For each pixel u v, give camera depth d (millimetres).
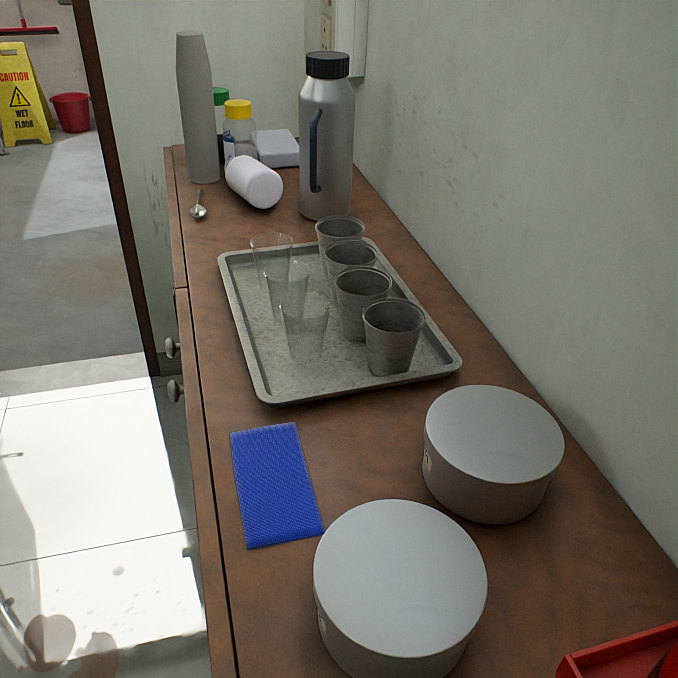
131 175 1621
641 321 498
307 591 465
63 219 3018
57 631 1317
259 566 481
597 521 526
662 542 507
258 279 840
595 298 553
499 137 678
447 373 660
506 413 542
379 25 996
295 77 1582
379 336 627
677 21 419
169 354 945
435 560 417
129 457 1742
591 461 584
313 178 923
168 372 2035
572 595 467
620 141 493
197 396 649
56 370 2052
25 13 3868
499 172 688
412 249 935
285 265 875
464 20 717
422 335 739
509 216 681
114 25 1400
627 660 368
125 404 1924
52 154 3785
